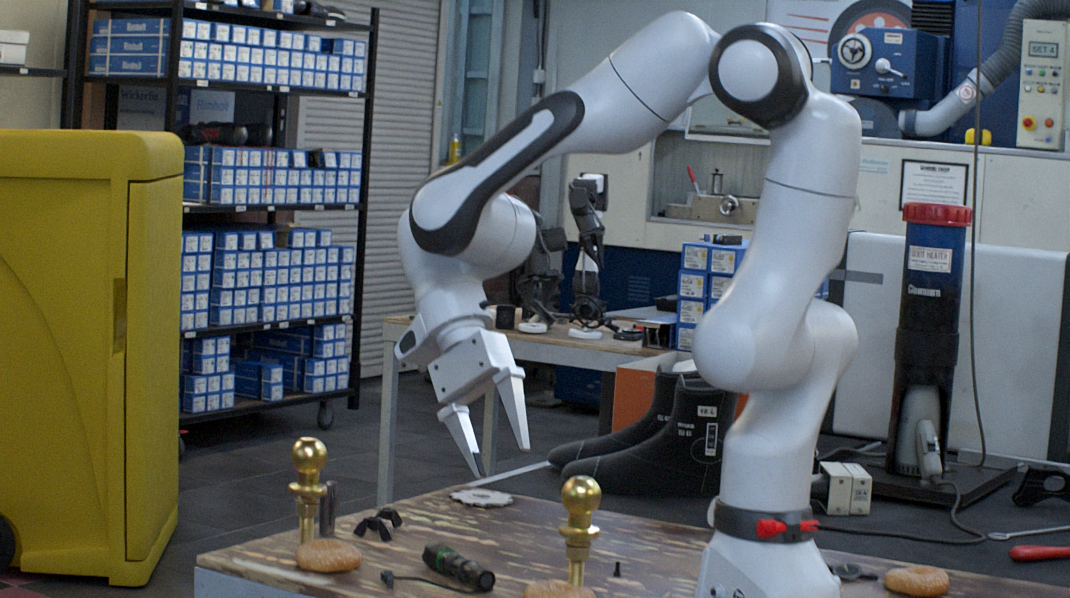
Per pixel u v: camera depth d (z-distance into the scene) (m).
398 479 6.392
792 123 1.869
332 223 8.434
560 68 9.999
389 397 4.932
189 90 7.398
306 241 6.988
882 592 2.118
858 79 7.570
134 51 6.266
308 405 7.939
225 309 6.588
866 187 7.347
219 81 6.356
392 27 8.709
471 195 1.925
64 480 4.570
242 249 6.615
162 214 4.796
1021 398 3.144
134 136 4.464
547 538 2.320
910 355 2.861
